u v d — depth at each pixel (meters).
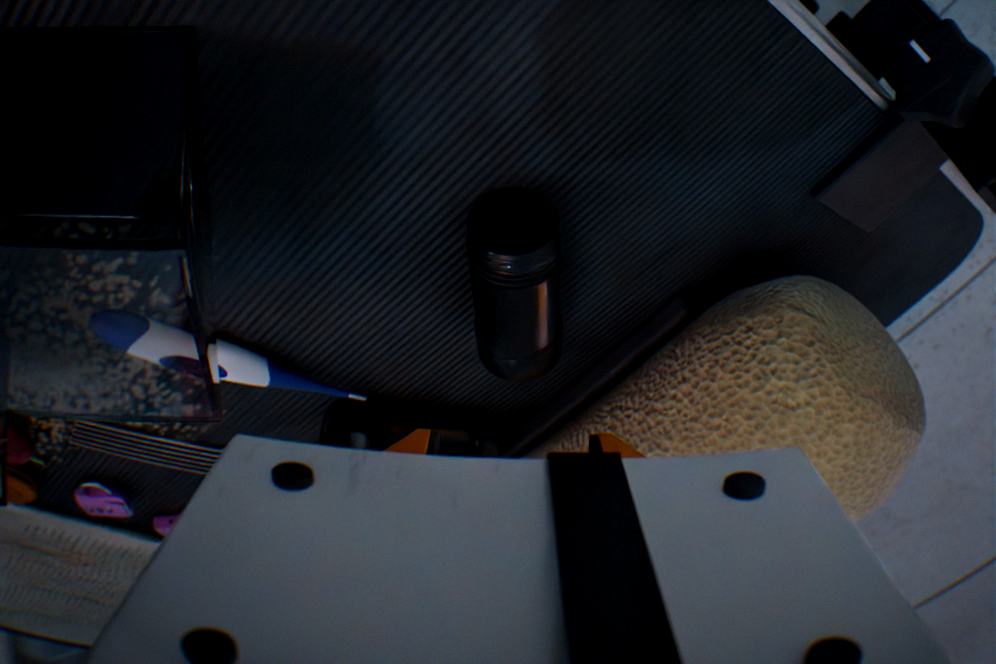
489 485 0.103
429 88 0.242
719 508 0.096
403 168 0.259
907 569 0.450
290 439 0.350
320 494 0.095
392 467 0.106
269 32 0.214
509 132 0.263
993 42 0.600
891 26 0.355
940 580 0.427
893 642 0.062
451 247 0.290
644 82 0.267
